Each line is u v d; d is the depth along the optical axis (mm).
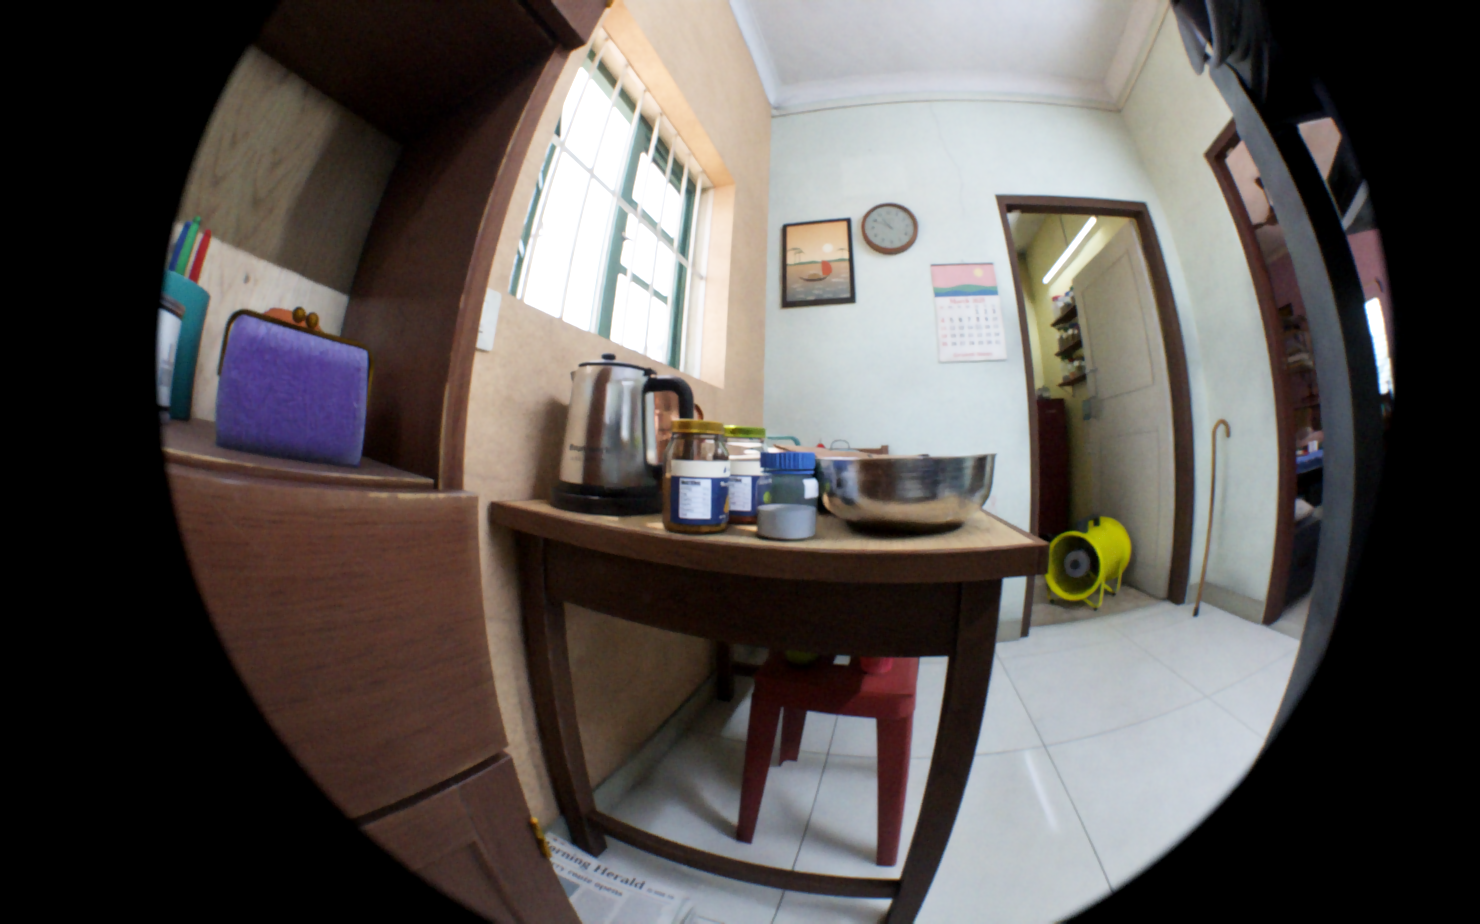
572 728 449
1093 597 1563
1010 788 525
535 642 465
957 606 359
